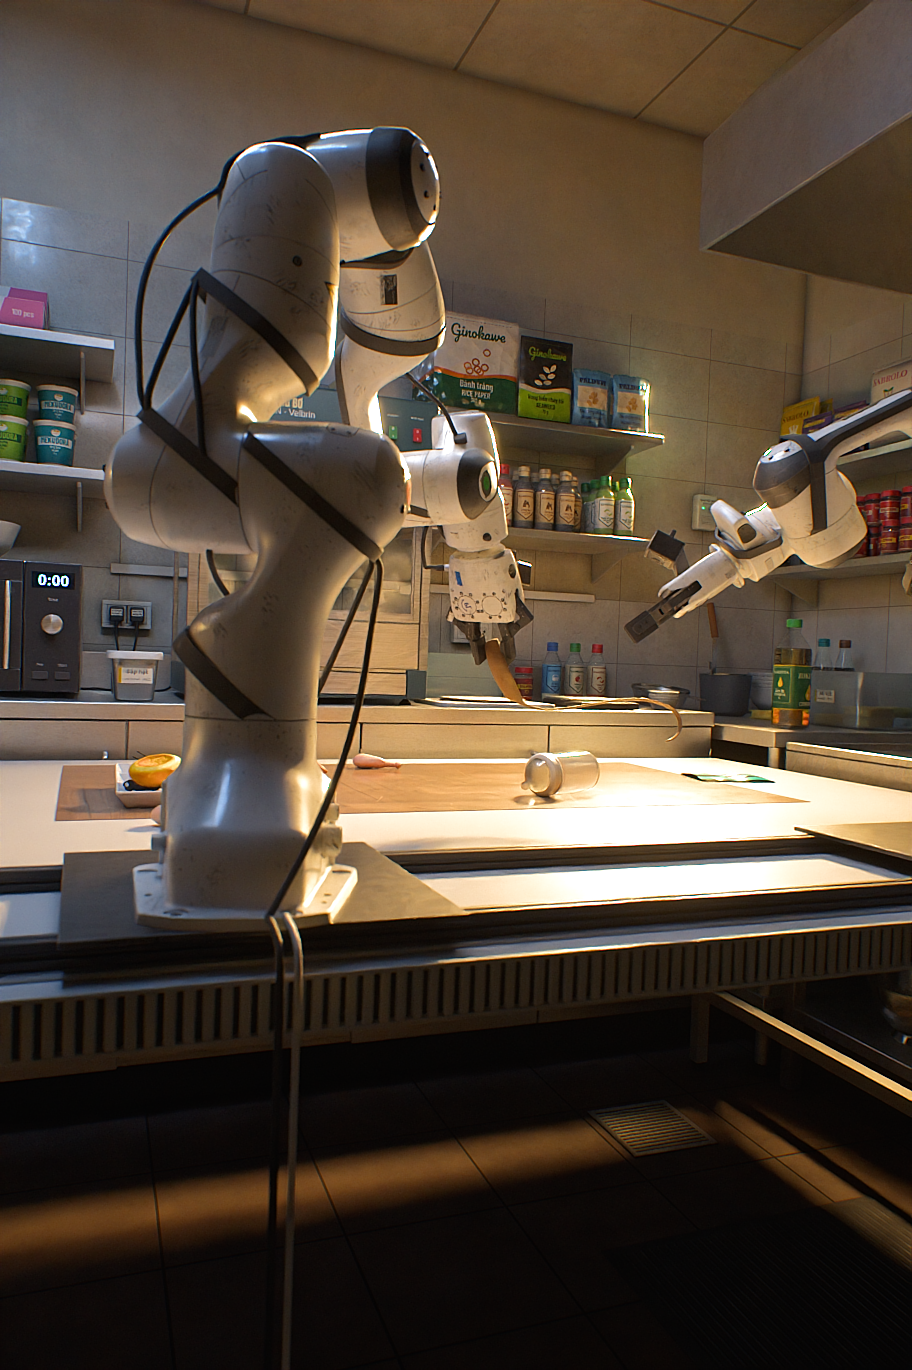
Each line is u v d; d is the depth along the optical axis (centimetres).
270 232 77.9
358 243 90.0
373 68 269.0
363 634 223.0
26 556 242.7
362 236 89.2
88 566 247.9
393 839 116.3
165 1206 170.5
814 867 108.7
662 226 303.4
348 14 254.6
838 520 125.6
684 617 311.9
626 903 81.2
